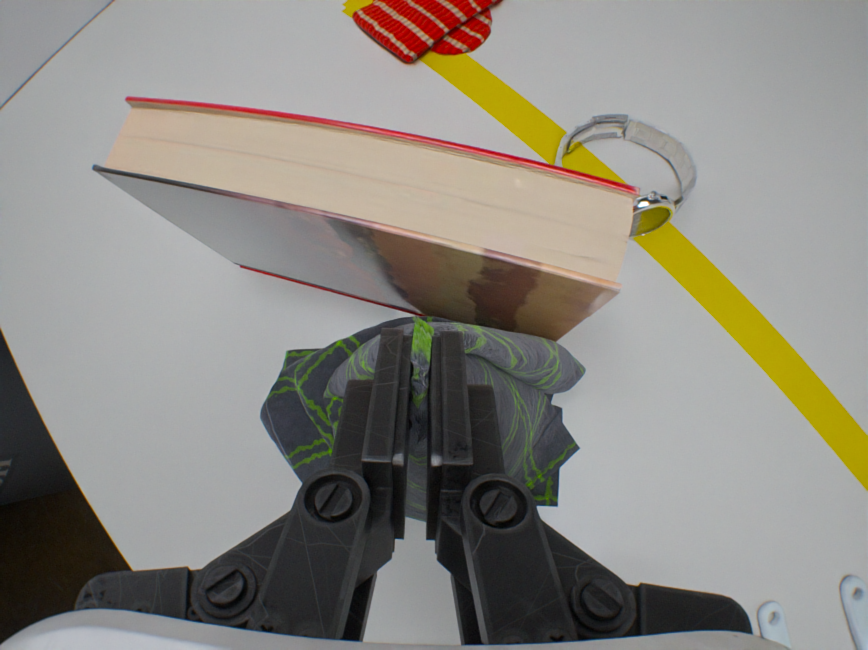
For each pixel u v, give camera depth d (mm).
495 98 326
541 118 321
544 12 340
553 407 269
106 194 340
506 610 57
